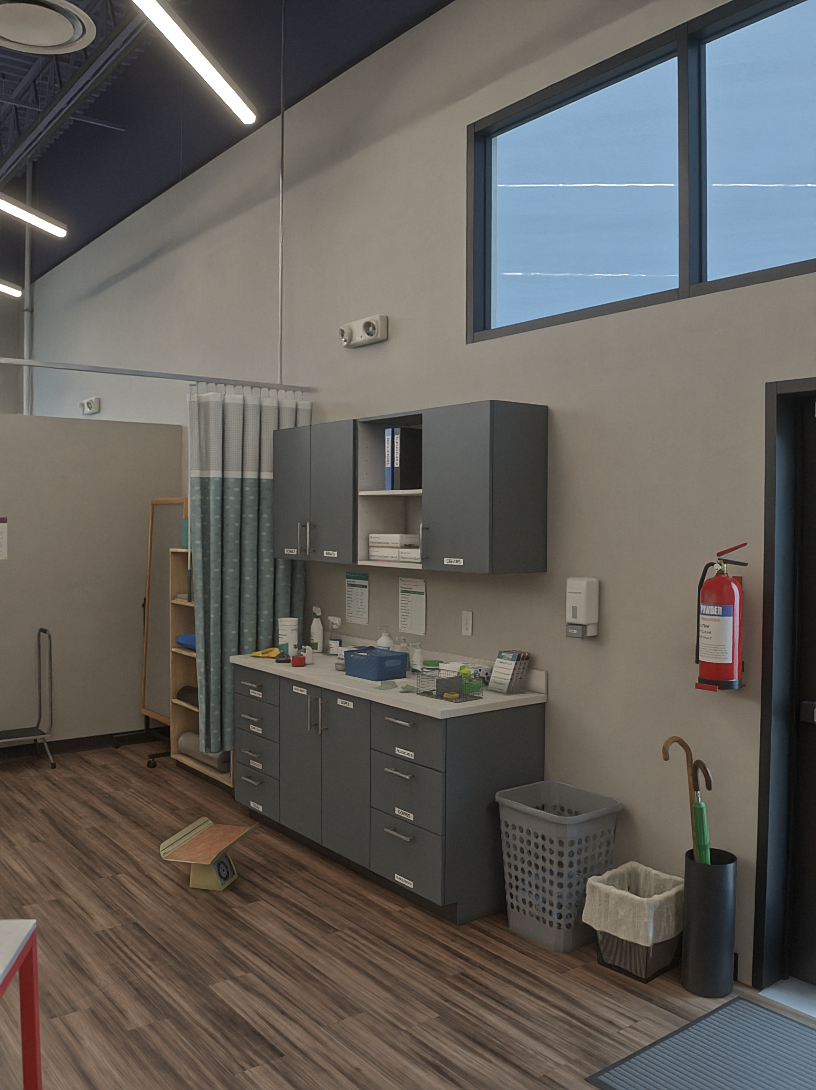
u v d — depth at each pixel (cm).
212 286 667.1
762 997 323.2
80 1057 283.8
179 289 711.8
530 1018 311.1
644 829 369.9
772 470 324.5
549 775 410.9
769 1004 318.2
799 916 333.2
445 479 411.7
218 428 521.9
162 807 539.8
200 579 522.4
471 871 388.0
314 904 405.3
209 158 670.9
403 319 490.8
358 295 523.1
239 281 634.6
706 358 345.7
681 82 352.3
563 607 403.7
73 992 324.2
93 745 672.4
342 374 536.3
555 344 405.8
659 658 364.0
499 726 395.8
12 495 635.1
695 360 349.5
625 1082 272.4
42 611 649.0
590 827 360.6
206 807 541.1
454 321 458.6
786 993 324.6
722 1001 321.0
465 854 385.8
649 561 367.5
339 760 436.4
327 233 547.8
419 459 450.6
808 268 313.5
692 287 350.6
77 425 661.2
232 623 529.9
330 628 526.0
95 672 672.8
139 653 692.8
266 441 542.6
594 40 385.5
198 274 685.3
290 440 515.6
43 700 650.4
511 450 396.6
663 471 361.7
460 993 328.2
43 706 650.5
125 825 506.7
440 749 378.1
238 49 635.7
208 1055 287.0
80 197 893.4
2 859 451.4
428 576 476.4
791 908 335.0
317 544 494.7
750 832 332.4
